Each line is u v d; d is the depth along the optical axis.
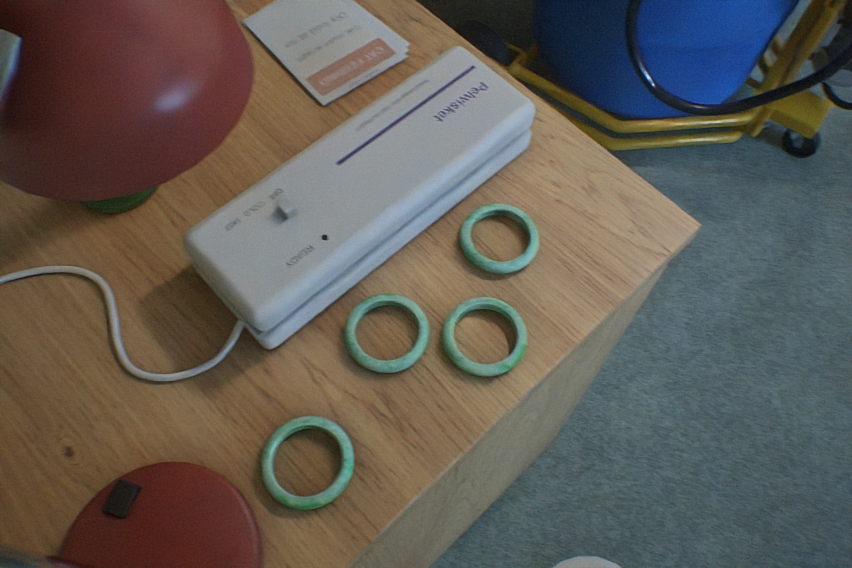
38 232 0.681
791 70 1.429
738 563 1.242
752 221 1.566
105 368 0.620
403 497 0.575
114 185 0.285
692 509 1.282
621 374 1.397
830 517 1.281
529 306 0.656
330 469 0.584
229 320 0.643
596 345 0.750
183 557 0.529
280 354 0.629
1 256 0.668
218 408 0.606
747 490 1.299
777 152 1.654
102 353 0.626
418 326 0.639
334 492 0.564
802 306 1.473
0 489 0.571
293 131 0.742
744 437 1.344
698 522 1.272
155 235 0.682
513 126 0.673
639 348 1.423
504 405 0.612
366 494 0.576
